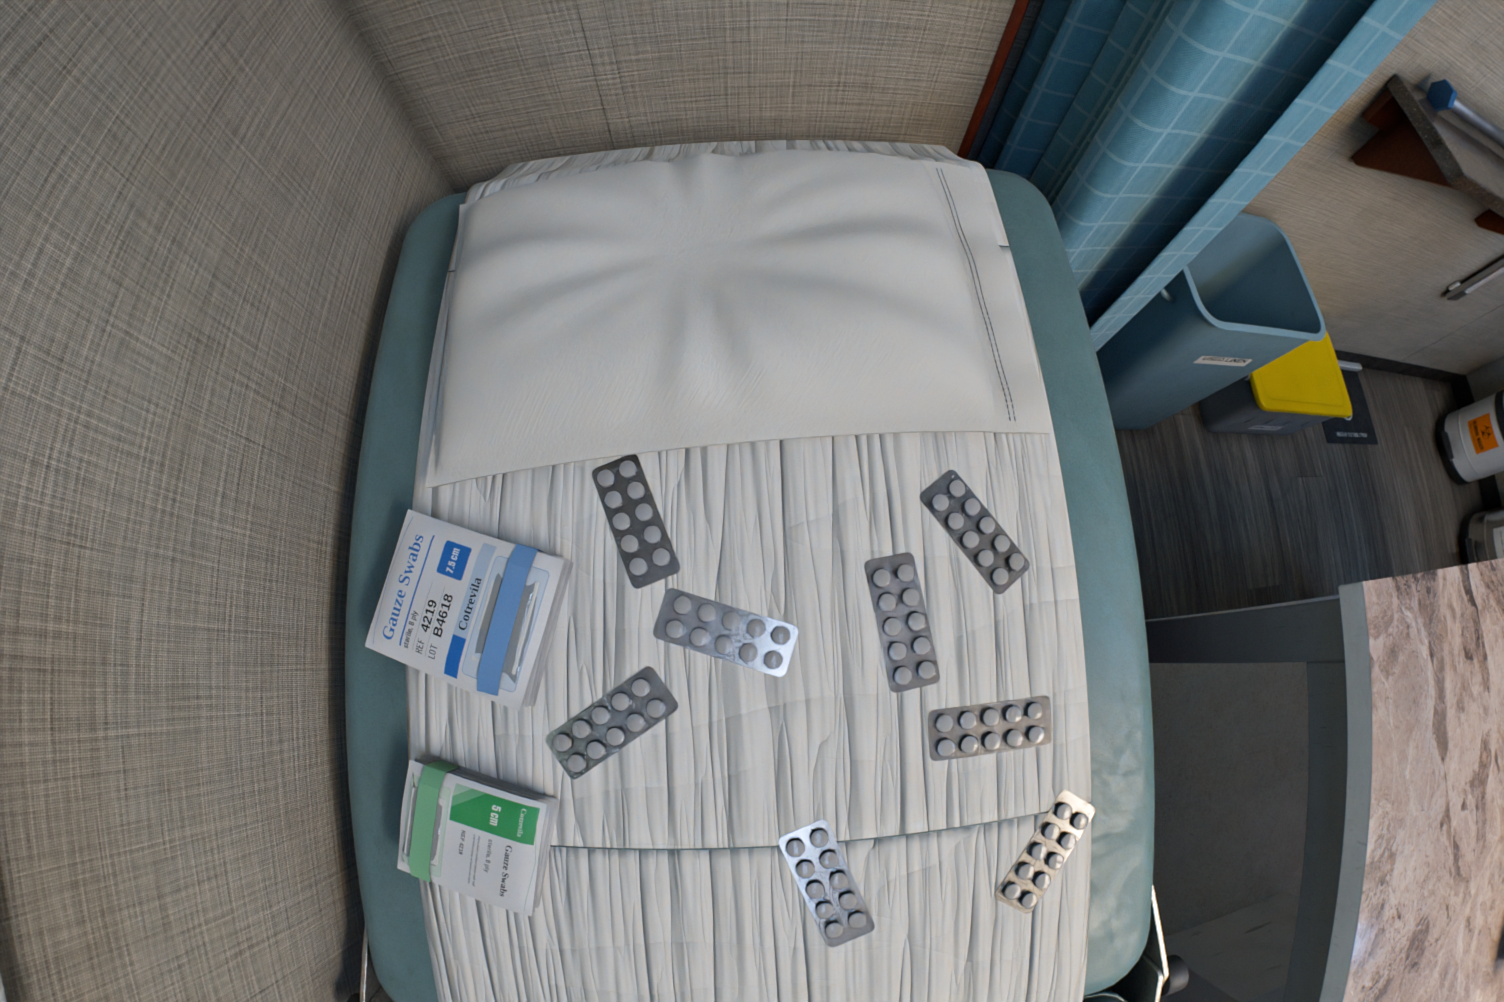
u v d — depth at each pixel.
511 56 0.478
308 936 0.324
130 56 0.171
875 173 0.391
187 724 0.265
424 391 0.423
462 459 0.380
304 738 0.384
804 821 0.356
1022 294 0.449
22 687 0.149
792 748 0.367
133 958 0.166
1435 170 0.446
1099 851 0.352
